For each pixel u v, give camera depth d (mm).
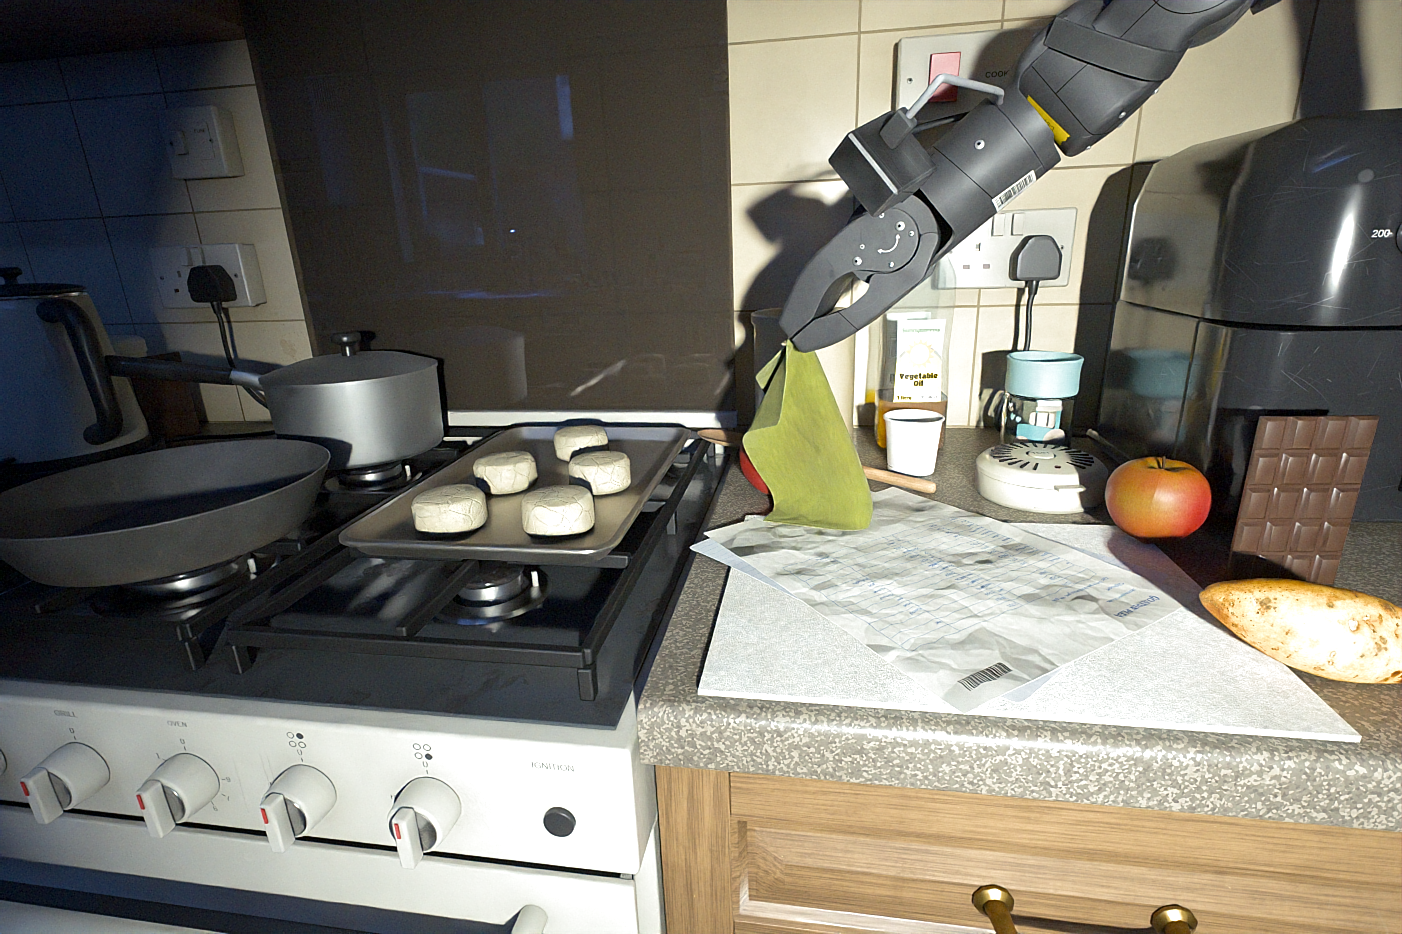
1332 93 723
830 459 583
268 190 944
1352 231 458
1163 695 365
